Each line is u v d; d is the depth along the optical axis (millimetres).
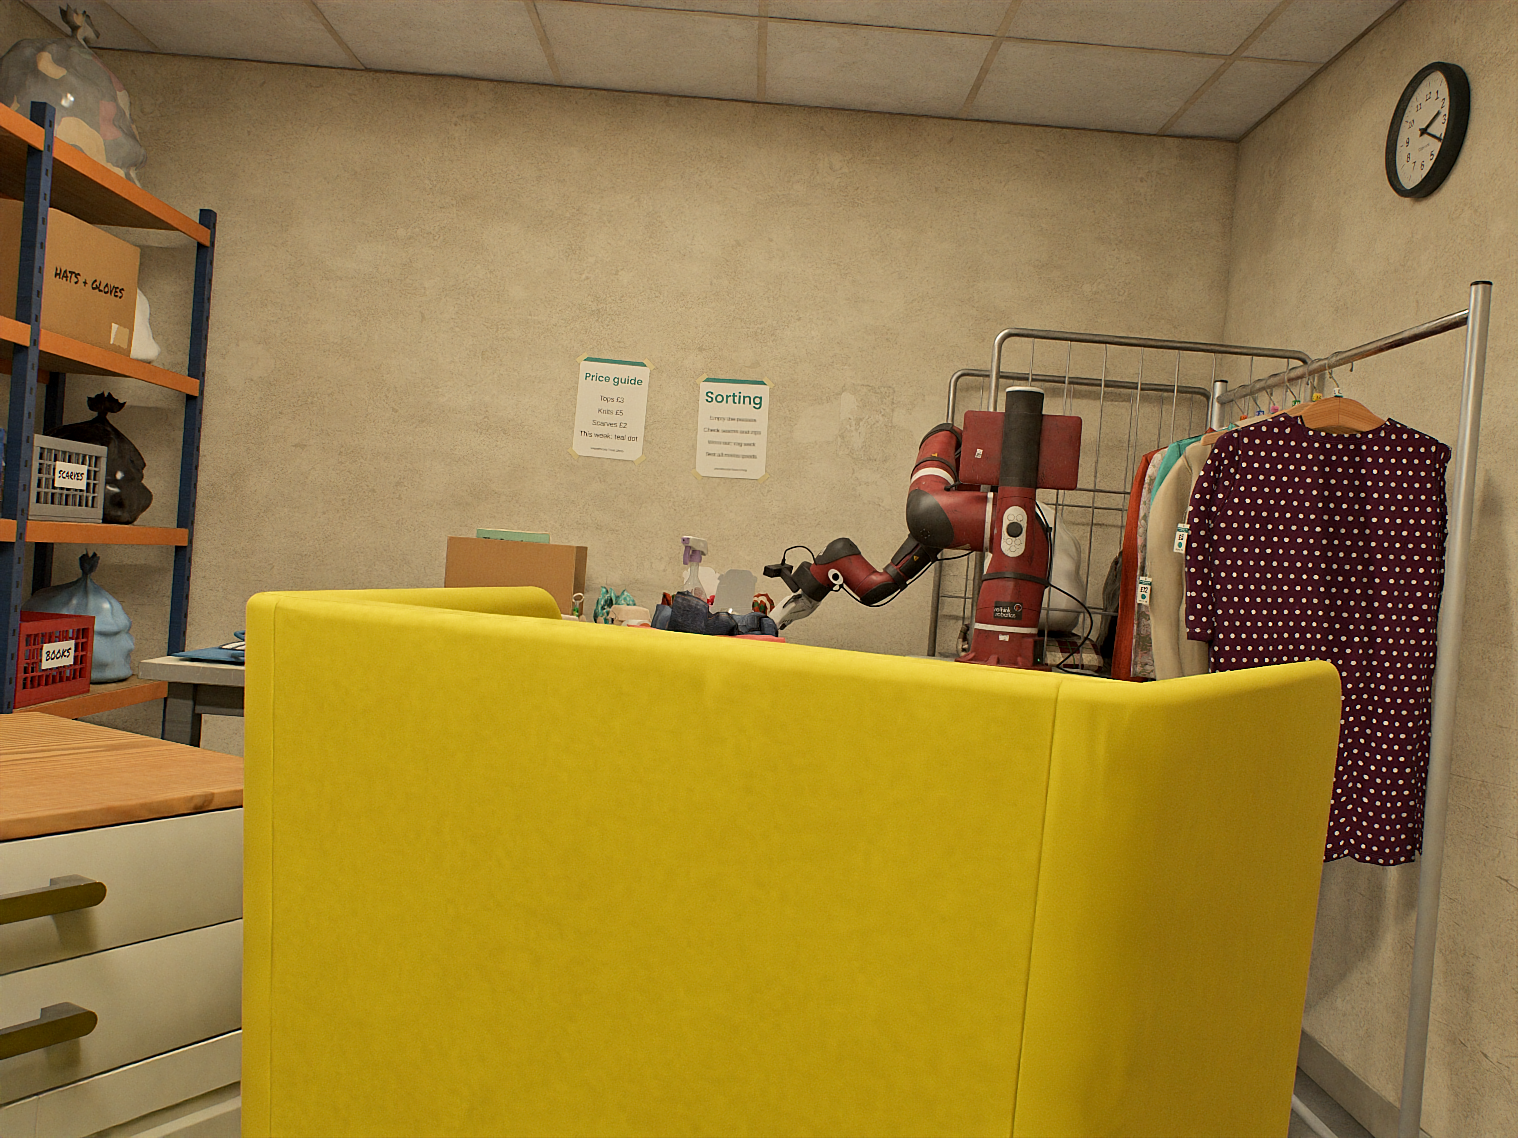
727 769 771
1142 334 3858
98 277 3203
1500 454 2374
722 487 3854
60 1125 1253
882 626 3863
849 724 741
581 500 3851
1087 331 3857
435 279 3838
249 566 3845
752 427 3850
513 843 830
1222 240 3856
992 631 2726
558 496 3850
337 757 881
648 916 796
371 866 874
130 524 3679
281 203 3832
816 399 3853
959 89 3603
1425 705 2421
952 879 723
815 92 3711
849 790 743
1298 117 3427
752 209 3843
